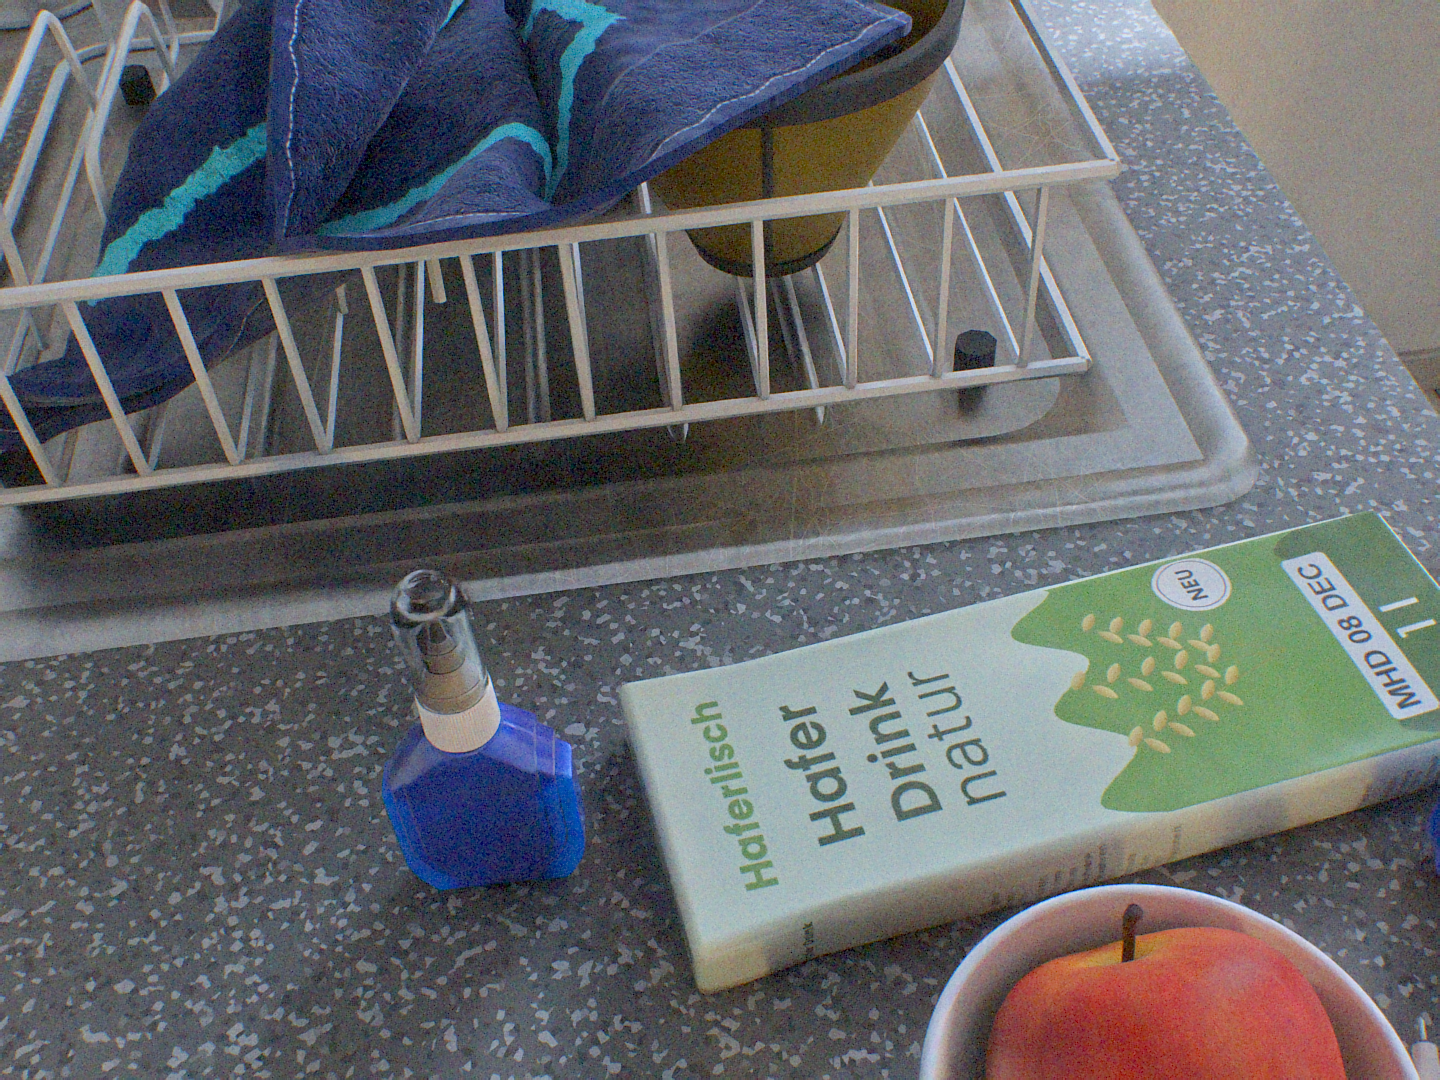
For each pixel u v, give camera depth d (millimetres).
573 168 439
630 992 352
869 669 388
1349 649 384
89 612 440
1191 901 305
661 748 373
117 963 364
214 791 398
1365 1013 287
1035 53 634
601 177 413
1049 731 370
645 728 377
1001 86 619
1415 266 1697
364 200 477
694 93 415
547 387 510
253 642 434
